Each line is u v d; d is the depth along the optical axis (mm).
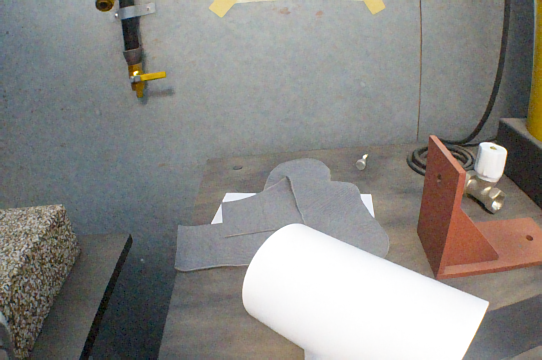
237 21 465
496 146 363
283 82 511
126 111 518
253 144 556
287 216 394
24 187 571
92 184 575
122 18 420
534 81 363
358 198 414
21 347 221
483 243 285
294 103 527
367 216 388
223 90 513
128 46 441
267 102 525
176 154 557
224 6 452
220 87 510
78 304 293
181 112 525
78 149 543
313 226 373
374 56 495
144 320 745
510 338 217
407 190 434
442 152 277
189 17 457
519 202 384
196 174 576
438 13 461
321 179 467
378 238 352
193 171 573
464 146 537
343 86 517
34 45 449
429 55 494
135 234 628
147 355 815
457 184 248
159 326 755
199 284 318
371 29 475
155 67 489
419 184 445
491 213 372
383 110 536
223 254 347
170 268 669
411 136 558
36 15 426
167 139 544
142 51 476
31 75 473
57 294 300
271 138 552
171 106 520
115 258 355
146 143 546
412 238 351
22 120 508
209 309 290
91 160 554
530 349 205
